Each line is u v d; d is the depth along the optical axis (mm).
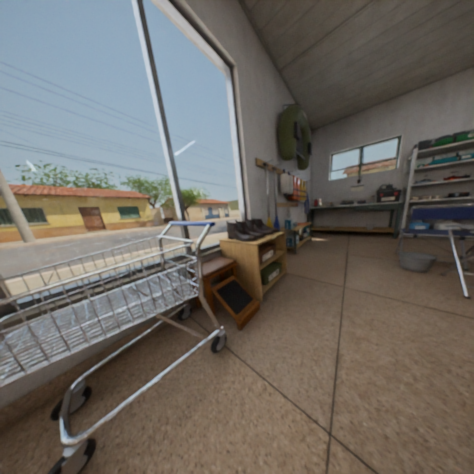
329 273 1405
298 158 2498
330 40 1556
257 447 404
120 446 422
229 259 1070
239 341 737
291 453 390
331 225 3237
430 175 2445
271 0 1228
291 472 362
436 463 360
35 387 523
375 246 2161
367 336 716
